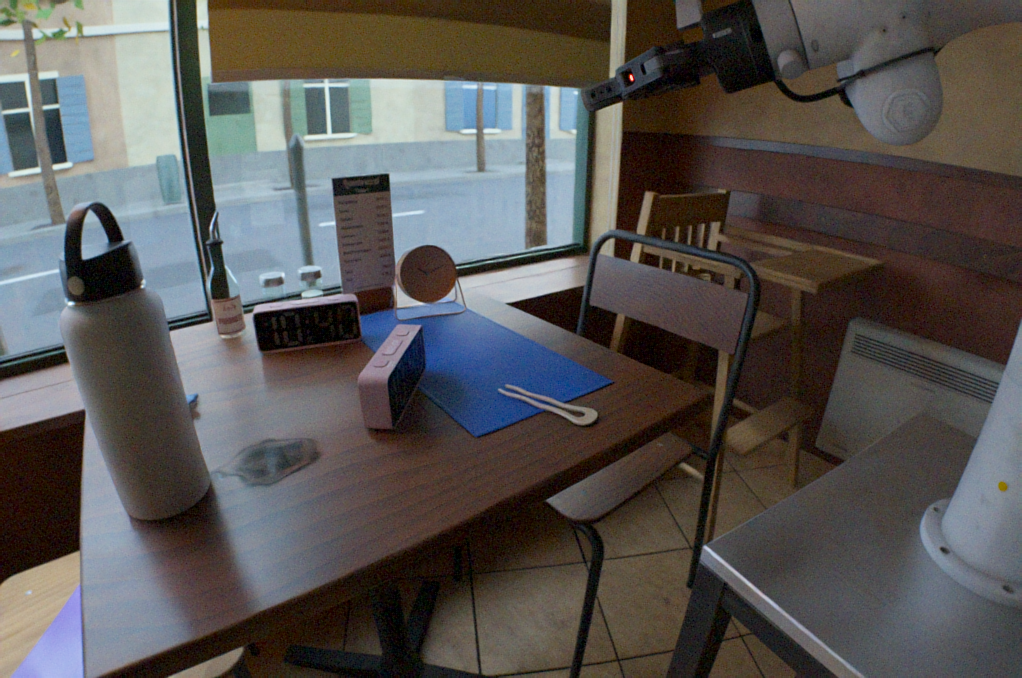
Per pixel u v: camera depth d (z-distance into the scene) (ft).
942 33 1.252
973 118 3.418
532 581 4.184
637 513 4.956
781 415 4.643
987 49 3.181
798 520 1.323
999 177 3.362
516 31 4.278
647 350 6.808
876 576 1.112
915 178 3.936
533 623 3.791
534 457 1.756
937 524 1.211
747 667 3.340
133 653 0.967
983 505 1.035
